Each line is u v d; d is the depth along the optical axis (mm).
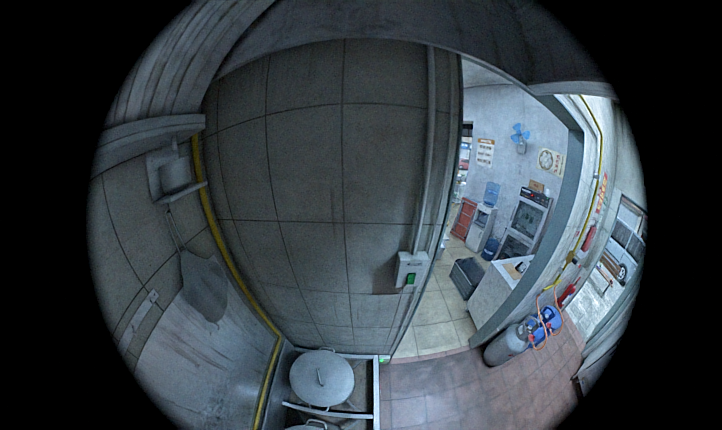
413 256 444
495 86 1566
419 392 806
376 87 275
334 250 472
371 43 216
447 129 312
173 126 116
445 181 361
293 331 784
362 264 496
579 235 460
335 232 443
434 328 1427
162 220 189
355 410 553
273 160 350
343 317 655
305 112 300
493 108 1831
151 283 122
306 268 511
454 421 441
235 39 101
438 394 748
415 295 573
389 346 846
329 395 442
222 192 384
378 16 126
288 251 480
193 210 314
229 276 477
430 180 372
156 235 166
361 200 400
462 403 590
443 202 398
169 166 148
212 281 310
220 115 271
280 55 215
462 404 581
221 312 317
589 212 325
